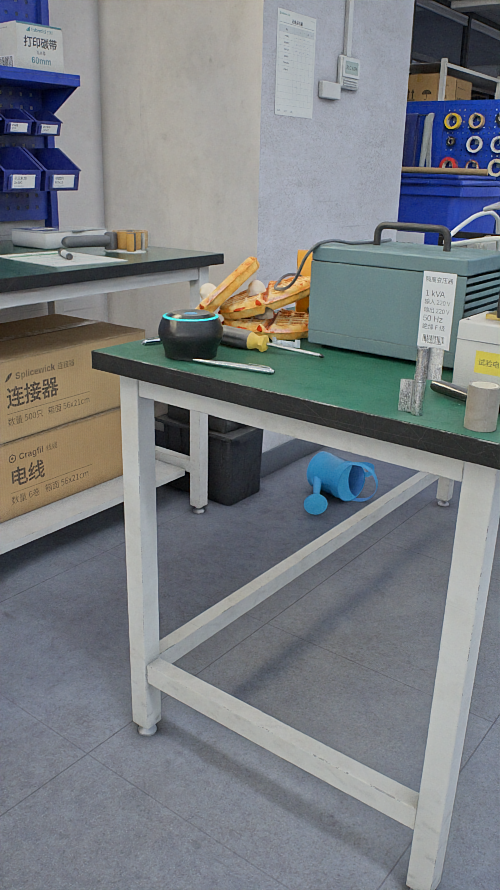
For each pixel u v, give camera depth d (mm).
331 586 1981
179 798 1296
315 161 2513
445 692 981
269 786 1326
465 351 1013
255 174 2301
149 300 2714
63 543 2174
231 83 2269
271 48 2206
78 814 1256
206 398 1114
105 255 2031
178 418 2464
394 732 1463
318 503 2375
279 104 2293
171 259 1976
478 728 1476
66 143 2542
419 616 1853
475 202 3892
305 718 1497
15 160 2236
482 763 1386
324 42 2404
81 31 2484
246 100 2252
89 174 2649
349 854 1192
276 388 1007
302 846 1206
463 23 7590
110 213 2723
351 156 2682
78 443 2125
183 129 2424
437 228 1141
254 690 1576
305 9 2290
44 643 1714
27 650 1687
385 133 2834
